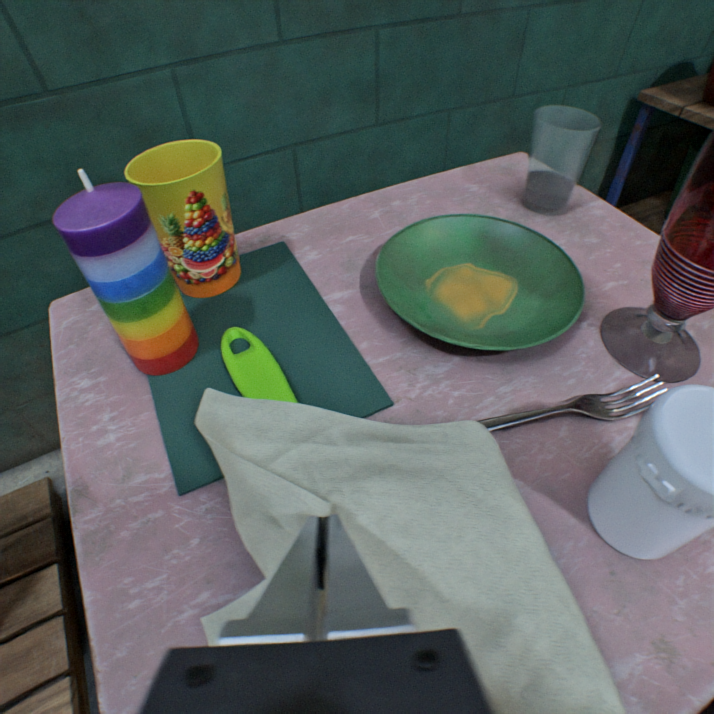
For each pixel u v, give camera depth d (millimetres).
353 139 969
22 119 655
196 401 355
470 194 546
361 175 1045
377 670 102
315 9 747
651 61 1219
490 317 405
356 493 262
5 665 749
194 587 268
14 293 830
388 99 938
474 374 368
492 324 399
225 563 277
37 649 764
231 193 923
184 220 361
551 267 428
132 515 298
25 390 986
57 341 409
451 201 536
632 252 468
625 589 256
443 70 946
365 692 95
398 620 126
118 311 317
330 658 107
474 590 235
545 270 431
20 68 615
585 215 515
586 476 306
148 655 242
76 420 350
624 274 444
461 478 279
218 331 404
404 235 453
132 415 352
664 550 251
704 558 265
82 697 776
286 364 377
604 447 320
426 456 295
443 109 1018
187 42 693
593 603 253
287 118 867
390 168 1069
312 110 879
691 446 207
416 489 268
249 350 377
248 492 248
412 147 1055
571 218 511
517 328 395
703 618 243
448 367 373
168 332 348
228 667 104
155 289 319
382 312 417
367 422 324
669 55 1237
